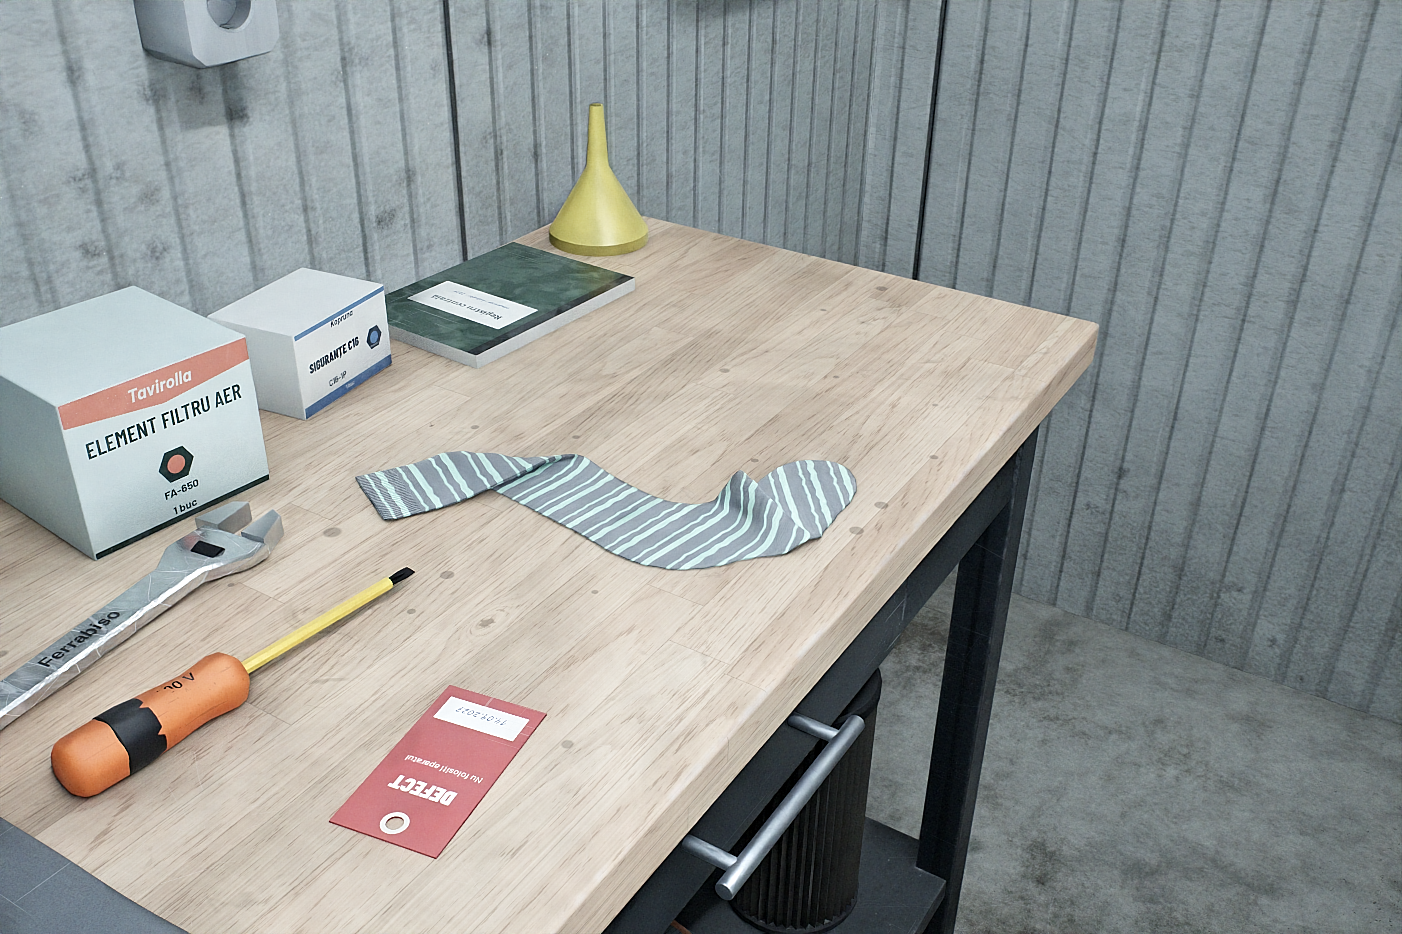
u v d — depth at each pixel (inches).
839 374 42.02
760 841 29.68
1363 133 66.61
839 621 31.15
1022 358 43.34
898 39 77.63
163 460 32.72
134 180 38.02
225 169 40.64
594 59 55.11
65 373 31.37
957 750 54.00
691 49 61.25
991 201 78.80
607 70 56.11
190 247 40.35
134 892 23.33
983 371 42.43
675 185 63.43
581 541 33.37
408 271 49.03
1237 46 68.03
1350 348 71.35
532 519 34.21
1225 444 77.40
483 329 43.31
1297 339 72.65
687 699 28.16
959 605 50.82
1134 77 71.40
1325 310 71.21
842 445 37.99
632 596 31.36
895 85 78.94
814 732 33.17
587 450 37.42
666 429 38.60
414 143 47.39
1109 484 82.54
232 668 27.14
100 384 30.92
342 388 39.85
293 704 27.76
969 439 38.46
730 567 32.50
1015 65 74.58
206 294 41.37
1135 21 70.17
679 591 31.58
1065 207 76.52
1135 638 85.77
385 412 39.15
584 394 40.44
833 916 55.06
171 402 32.36
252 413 34.43
